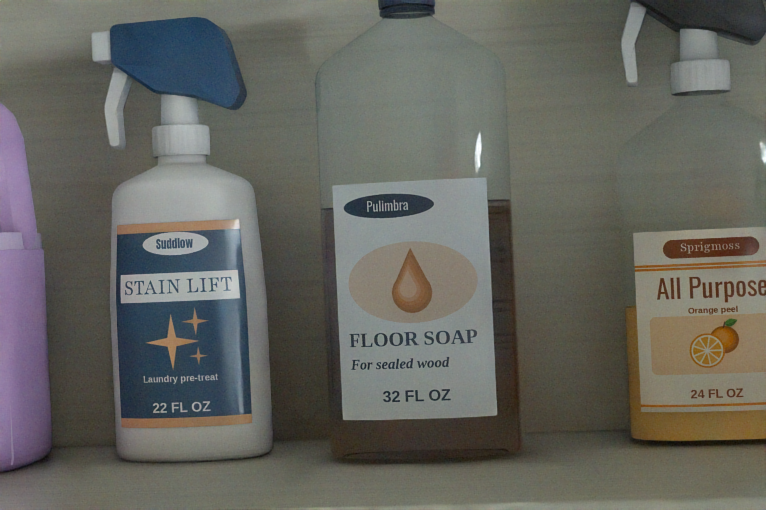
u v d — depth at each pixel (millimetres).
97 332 937
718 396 805
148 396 838
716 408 805
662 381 812
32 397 849
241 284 839
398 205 788
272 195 923
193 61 848
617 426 898
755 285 803
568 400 902
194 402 834
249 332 841
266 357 852
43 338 871
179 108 851
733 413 804
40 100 941
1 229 845
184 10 930
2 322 824
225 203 838
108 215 936
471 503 660
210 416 834
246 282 841
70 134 939
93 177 937
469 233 785
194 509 677
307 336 921
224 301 835
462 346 785
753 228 803
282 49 922
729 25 819
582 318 900
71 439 940
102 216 937
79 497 728
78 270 939
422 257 786
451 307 785
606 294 899
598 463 762
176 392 835
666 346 811
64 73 939
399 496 687
